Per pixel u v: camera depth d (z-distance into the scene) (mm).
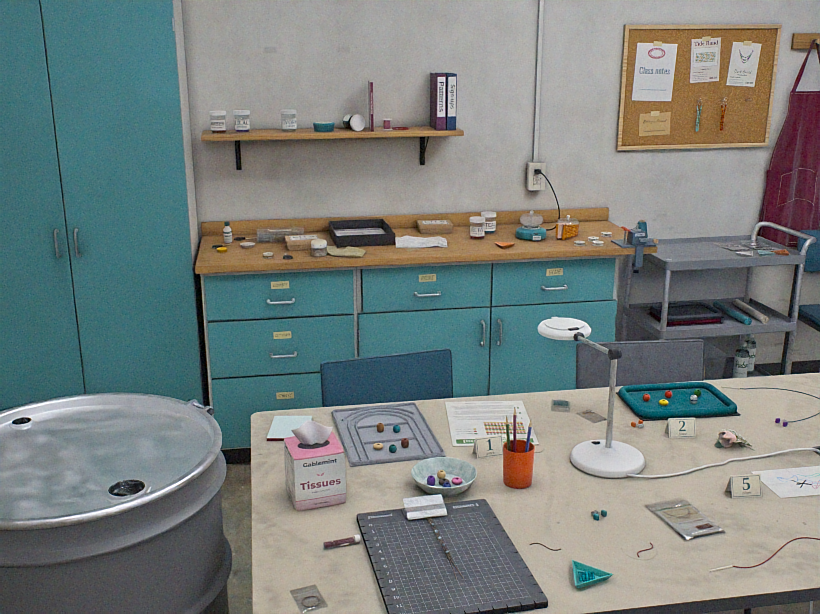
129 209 3406
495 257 3607
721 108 4168
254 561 1760
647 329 4042
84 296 3469
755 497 2000
